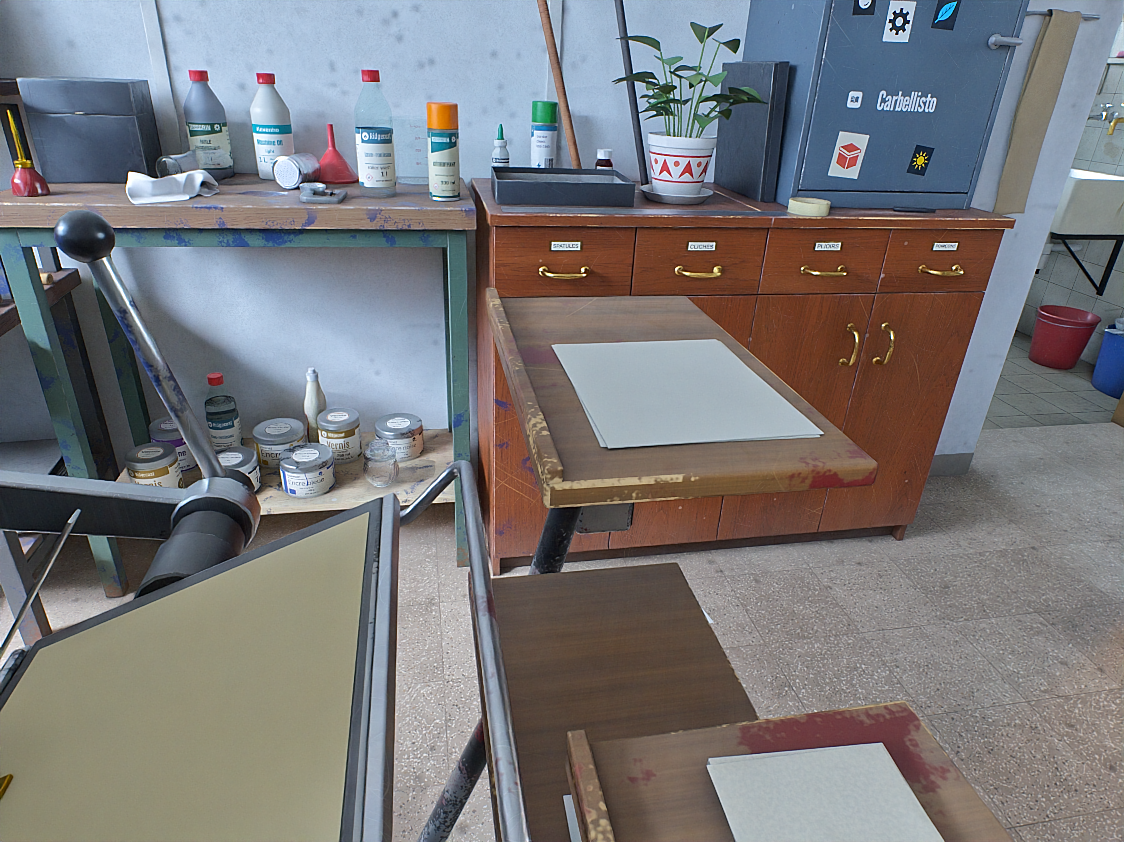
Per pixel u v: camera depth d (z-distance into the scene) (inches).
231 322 75.15
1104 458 102.92
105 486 24.77
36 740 17.30
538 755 19.04
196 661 17.73
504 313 23.78
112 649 19.50
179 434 70.20
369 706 14.61
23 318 55.48
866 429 72.92
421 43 67.13
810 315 65.74
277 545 21.19
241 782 13.95
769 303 64.38
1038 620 70.87
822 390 69.72
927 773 13.64
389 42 66.59
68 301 68.88
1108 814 52.15
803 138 62.18
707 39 71.78
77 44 62.15
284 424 74.99
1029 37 72.01
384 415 83.18
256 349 76.91
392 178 59.42
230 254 72.15
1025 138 73.95
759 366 21.55
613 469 15.62
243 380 78.15
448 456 77.40
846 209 65.32
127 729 16.47
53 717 17.84
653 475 15.47
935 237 64.64
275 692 15.78
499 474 66.91
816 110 61.32
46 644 21.03
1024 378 129.87
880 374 70.20
